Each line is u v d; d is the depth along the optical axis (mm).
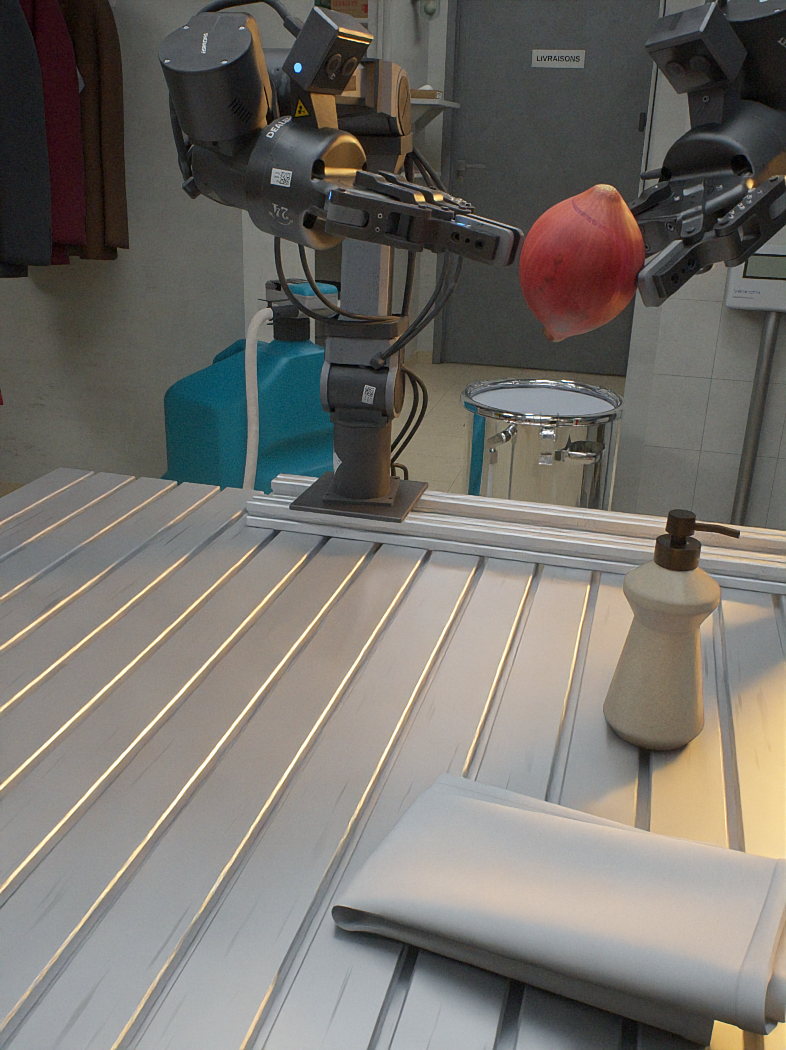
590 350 5379
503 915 502
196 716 750
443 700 781
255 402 2372
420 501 1134
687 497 2753
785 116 621
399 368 1053
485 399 2393
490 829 571
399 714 760
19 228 2271
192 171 656
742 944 457
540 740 733
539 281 552
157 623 890
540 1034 491
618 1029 495
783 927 480
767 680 826
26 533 1079
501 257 583
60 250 2483
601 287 541
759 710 781
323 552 1053
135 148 2784
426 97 4521
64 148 2385
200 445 2554
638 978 459
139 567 1003
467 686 803
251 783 674
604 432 2249
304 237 629
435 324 5483
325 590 965
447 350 5572
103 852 605
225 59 587
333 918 549
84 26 2495
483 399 2393
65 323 3032
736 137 595
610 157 5013
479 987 517
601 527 1089
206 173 649
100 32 2481
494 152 5140
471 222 586
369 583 983
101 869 591
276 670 819
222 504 1181
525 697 789
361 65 867
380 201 569
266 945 540
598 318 559
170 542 1067
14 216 2257
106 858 600
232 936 545
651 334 2621
